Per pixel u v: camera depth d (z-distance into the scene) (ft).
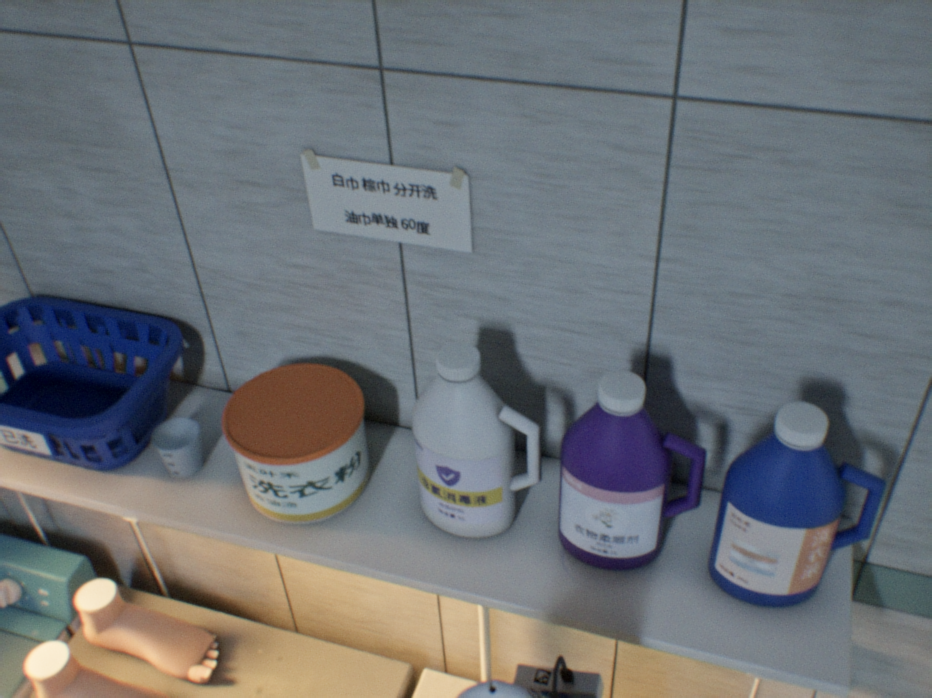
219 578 5.695
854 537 3.275
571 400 3.830
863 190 2.878
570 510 3.479
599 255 3.335
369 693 5.067
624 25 2.787
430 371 3.981
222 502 3.945
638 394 3.121
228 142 3.538
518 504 3.869
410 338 3.907
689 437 3.755
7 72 3.661
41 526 5.984
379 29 3.046
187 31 3.283
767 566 3.279
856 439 3.497
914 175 2.799
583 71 2.918
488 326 3.715
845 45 2.627
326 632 5.707
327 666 5.203
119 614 5.170
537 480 3.523
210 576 5.714
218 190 3.707
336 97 3.262
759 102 2.806
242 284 4.004
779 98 2.780
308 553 3.721
